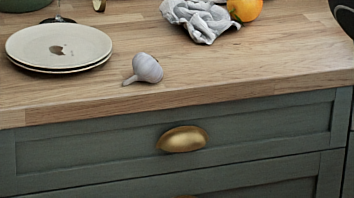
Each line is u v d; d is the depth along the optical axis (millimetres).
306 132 1750
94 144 1614
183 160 1677
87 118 1552
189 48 1739
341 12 1162
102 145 1620
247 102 1671
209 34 1757
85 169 1619
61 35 1739
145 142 1646
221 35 1800
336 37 1808
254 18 1854
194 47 1744
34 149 1581
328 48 1758
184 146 1633
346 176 1814
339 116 1750
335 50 1750
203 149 1685
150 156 1657
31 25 1818
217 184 1723
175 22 1796
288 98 1696
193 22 1777
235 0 1838
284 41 1783
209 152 1688
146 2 1951
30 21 1837
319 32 1829
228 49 1740
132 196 1673
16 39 1700
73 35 1740
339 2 1156
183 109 1634
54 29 1753
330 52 1741
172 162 1671
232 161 1713
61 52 1667
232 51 1732
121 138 1627
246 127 1702
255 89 1635
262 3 1854
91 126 1589
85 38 1728
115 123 1602
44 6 1898
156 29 1818
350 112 1765
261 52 1732
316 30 1838
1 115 1499
